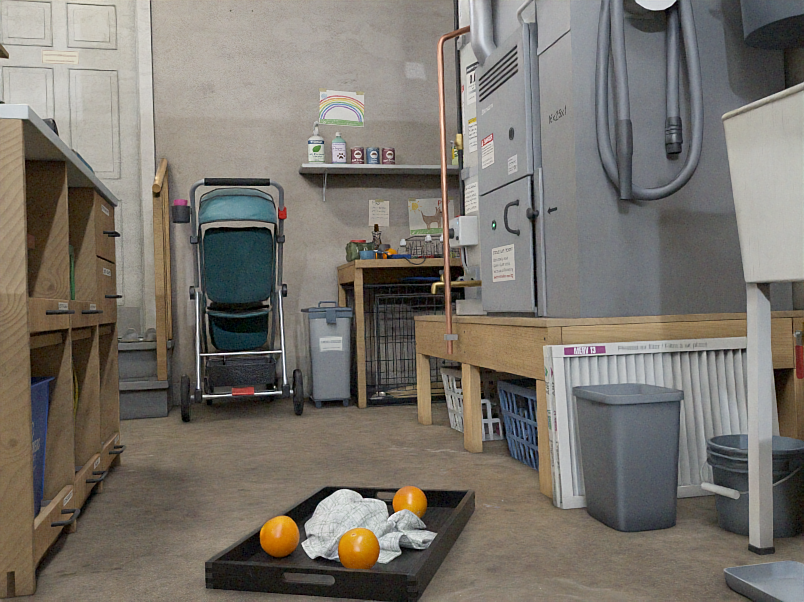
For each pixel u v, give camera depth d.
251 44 4.353
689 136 2.075
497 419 2.828
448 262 2.697
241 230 3.544
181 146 4.256
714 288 2.084
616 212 2.022
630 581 1.382
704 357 1.998
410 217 4.544
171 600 1.360
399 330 4.519
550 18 2.121
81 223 2.188
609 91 2.023
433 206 4.577
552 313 2.161
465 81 3.038
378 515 1.644
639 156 2.040
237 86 4.331
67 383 1.799
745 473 1.614
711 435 1.979
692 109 1.990
